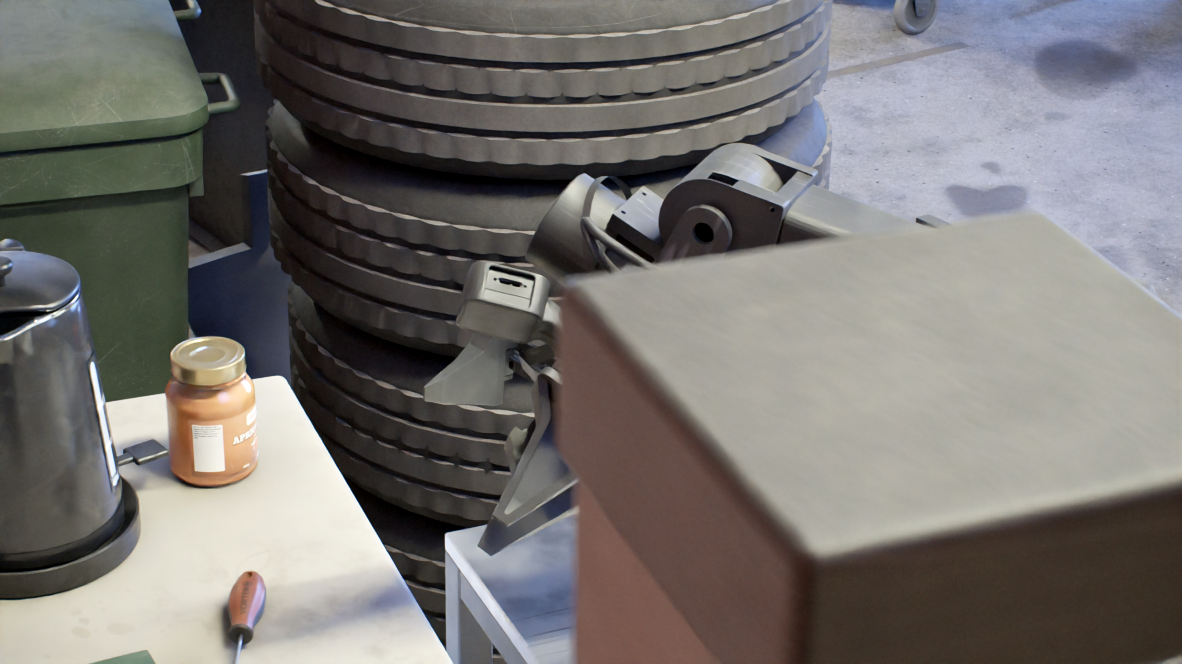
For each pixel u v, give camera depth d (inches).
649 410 5.91
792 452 5.61
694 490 5.70
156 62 106.59
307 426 80.05
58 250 105.56
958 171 191.13
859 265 6.53
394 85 99.13
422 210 101.20
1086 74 211.72
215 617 69.73
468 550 76.37
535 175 99.93
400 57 98.36
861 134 197.61
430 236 101.25
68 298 68.89
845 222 53.07
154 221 106.24
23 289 68.78
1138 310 6.32
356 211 102.71
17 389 68.27
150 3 114.24
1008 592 5.47
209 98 169.55
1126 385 5.94
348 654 68.24
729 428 5.71
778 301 6.32
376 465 108.38
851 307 6.30
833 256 6.58
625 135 99.22
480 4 97.04
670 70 98.47
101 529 71.54
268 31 104.84
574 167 99.53
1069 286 6.44
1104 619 5.62
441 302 102.28
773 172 54.52
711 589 5.70
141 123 102.98
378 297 103.67
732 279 6.44
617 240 55.42
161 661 67.66
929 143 196.24
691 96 99.41
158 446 75.33
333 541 73.64
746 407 5.80
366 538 73.84
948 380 5.95
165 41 109.58
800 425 5.73
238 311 133.96
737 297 6.34
